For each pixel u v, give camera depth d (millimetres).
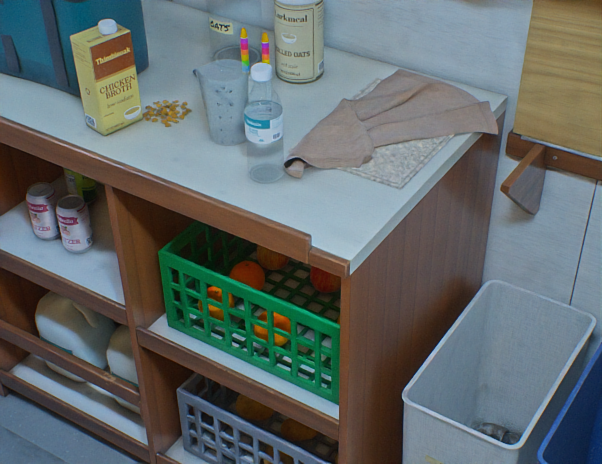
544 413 1833
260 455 2078
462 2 1843
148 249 1911
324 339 1968
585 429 2039
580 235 1977
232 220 1585
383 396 1861
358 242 1538
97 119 1785
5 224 2227
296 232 1522
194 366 1919
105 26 1716
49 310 2338
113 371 2283
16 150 2227
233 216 1578
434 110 1843
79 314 2348
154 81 1963
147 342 1968
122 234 1823
